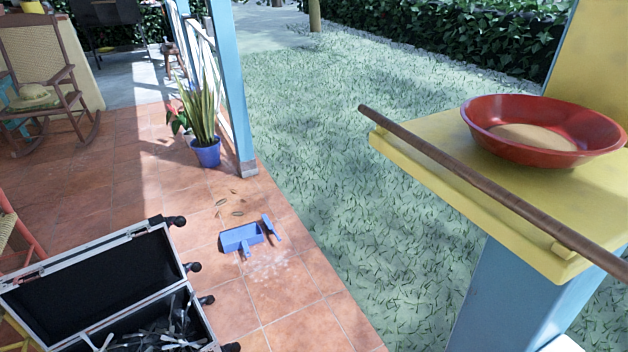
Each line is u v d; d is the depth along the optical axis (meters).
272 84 4.326
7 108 2.739
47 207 2.288
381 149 0.318
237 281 1.733
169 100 3.954
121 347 1.372
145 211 2.229
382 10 6.460
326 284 1.705
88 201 2.335
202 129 2.531
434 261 1.840
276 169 2.612
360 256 1.839
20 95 2.692
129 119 3.512
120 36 5.942
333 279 1.730
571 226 0.210
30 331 1.181
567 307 0.443
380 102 3.747
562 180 0.252
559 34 3.963
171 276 1.509
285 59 5.388
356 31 7.182
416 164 0.277
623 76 0.281
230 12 1.922
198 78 3.868
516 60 4.519
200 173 2.606
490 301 0.516
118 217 2.184
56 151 2.958
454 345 0.635
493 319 0.521
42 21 2.843
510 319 0.489
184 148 2.953
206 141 2.591
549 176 0.257
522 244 0.204
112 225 2.119
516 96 0.322
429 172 0.266
